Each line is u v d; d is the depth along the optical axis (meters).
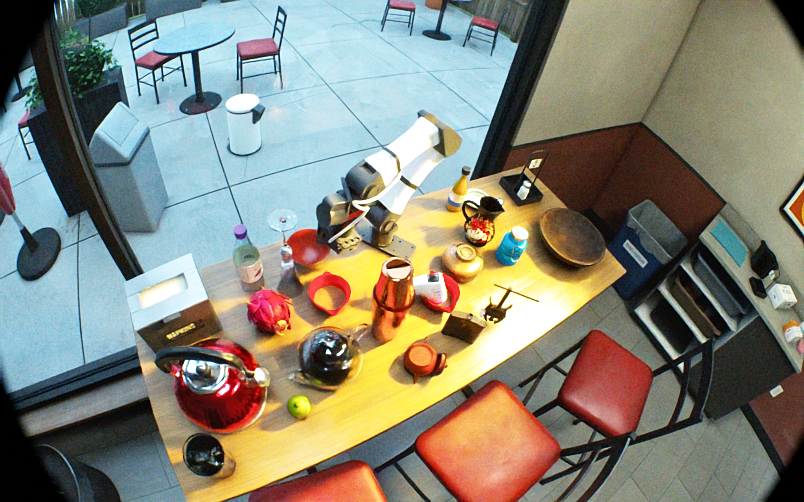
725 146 1.856
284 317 0.864
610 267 1.258
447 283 1.066
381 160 0.870
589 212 3.071
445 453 1.035
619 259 2.509
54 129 0.558
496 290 1.102
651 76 1.952
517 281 1.138
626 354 1.375
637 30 1.501
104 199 0.827
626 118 2.187
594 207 3.014
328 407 0.801
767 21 1.225
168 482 1.299
